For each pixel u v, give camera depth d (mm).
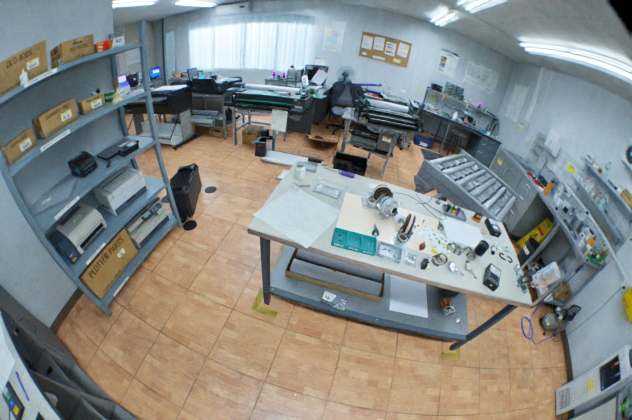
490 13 1311
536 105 2311
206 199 2397
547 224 1955
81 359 985
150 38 4467
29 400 201
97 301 1171
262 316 1544
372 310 1416
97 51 730
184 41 4584
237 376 1215
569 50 663
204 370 1205
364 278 1541
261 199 2479
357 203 1250
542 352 1243
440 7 1956
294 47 4249
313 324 1538
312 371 1293
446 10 1975
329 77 4614
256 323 1500
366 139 2822
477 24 1929
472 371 1251
